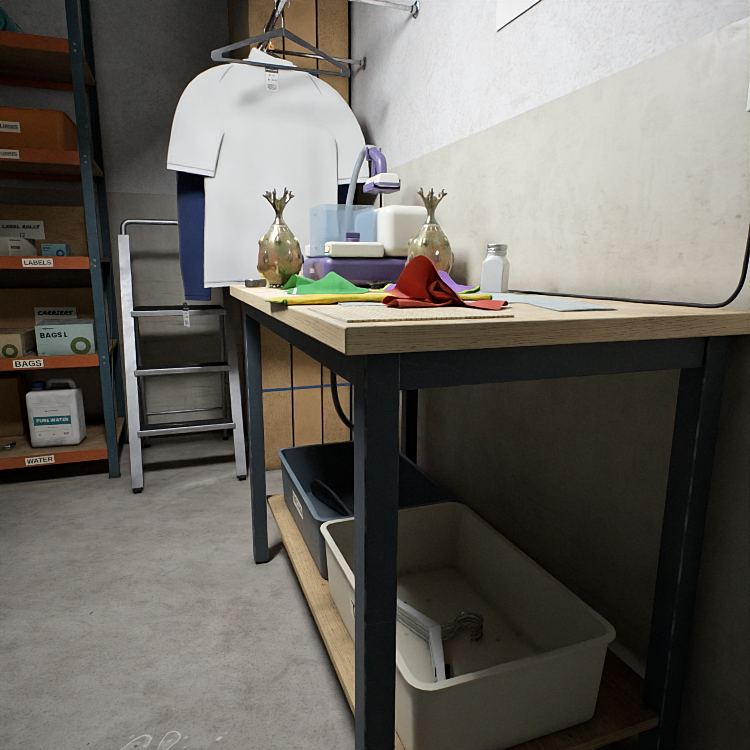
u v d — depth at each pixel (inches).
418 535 48.21
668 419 34.80
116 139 99.10
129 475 91.57
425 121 64.16
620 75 36.68
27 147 80.31
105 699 44.53
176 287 107.17
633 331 25.24
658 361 27.95
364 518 23.67
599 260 39.53
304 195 74.66
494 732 30.19
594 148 39.30
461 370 24.09
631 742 39.56
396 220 52.34
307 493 64.80
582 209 40.82
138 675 47.14
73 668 47.91
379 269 52.67
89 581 61.02
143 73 98.63
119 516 76.72
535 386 47.55
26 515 76.87
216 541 69.96
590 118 39.48
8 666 48.11
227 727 41.90
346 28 85.33
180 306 96.79
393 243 52.71
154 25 97.84
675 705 33.36
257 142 71.60
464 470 60.54
